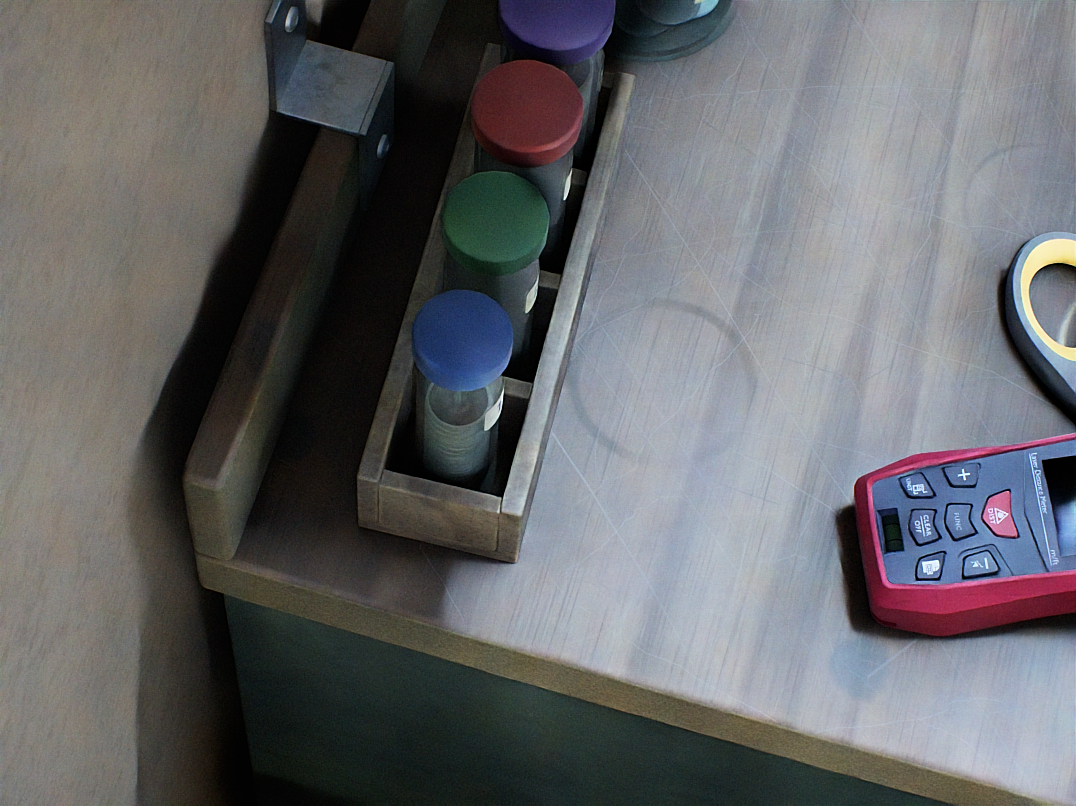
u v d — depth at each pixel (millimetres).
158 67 630
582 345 805
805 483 786
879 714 751
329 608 770
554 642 757
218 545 751
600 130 835
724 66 859
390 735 896
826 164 843
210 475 716
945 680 757
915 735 748
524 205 713
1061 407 804
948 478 753
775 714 749
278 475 778
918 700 754
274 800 1010
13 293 563
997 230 834
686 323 811
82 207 599
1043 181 845
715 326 811
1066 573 734
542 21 744
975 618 748
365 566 765
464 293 698
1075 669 761
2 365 570
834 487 786
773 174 840
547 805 914
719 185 836
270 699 900
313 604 771
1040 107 859
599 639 758
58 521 658
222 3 676
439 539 765
